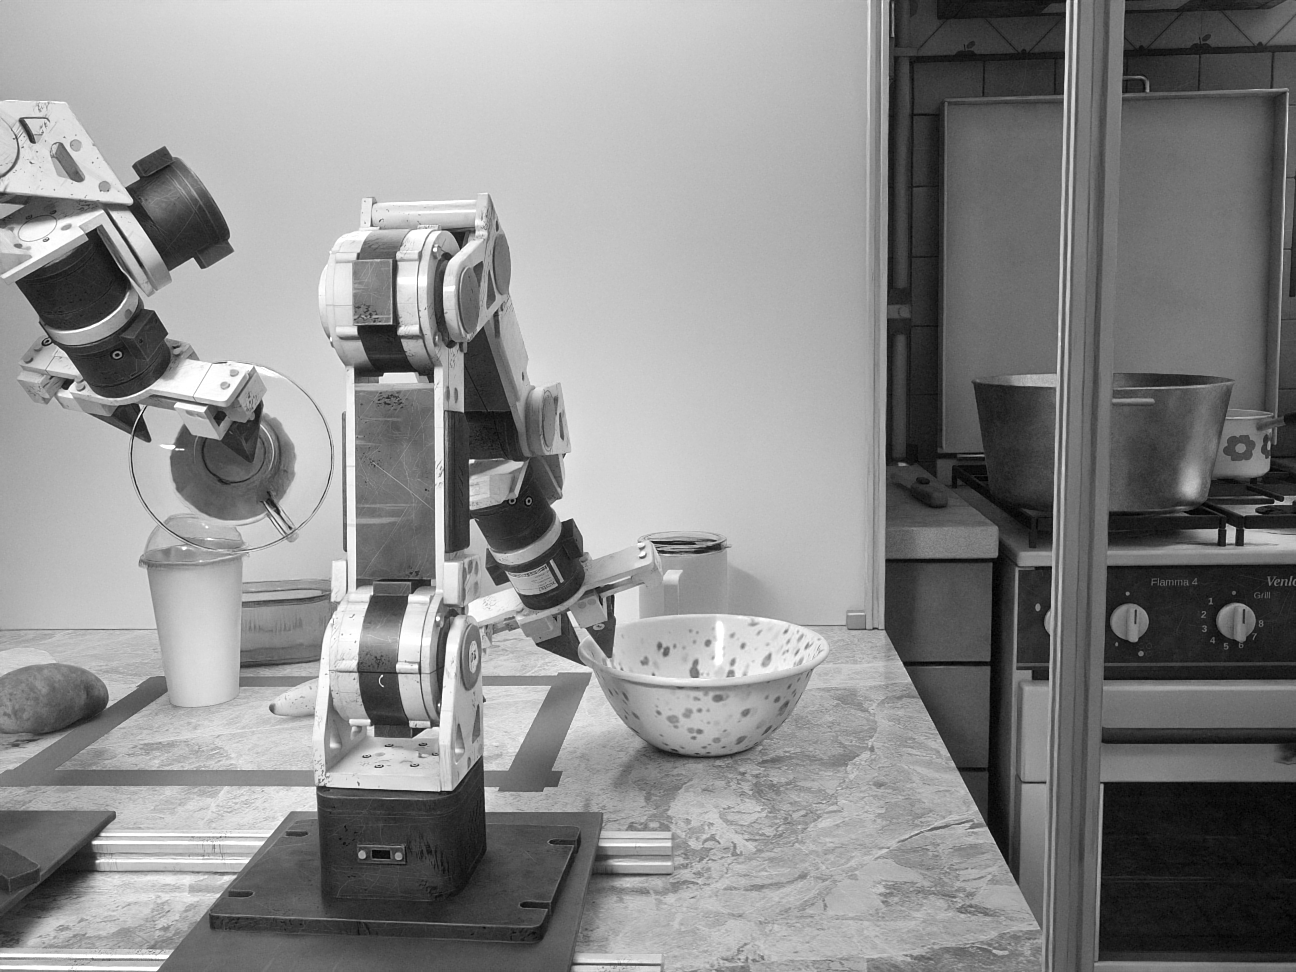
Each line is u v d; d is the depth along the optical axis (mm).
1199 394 1448
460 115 1331
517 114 1328
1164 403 1437
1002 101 1900
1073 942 610
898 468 1969
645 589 1248
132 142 1354
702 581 1229
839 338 1342
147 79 1344
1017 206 1936
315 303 1367
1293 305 1980
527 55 1319
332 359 1375
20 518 1419
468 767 709
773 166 1321
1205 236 1926
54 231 723
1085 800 596
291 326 1372
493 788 935
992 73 1956
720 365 1353
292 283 1366
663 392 1360
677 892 763
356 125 1339
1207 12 1932
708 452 1367
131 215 737
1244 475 1756
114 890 781
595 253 1344
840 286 1335
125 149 1355
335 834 682
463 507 723
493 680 1206
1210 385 1451
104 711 1134
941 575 1484
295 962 638
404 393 701
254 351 1378
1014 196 1935
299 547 1406
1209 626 1475
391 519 704
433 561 701
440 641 693
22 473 1412
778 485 1368
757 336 1347
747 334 1347
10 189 701
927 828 849
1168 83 1944
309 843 758
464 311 693
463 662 693
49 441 1405
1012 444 1527
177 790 943
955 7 1867
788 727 1056
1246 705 1450
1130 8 1893
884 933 709
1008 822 1526
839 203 1323
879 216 1308
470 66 1324
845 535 1371
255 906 679
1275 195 1901
